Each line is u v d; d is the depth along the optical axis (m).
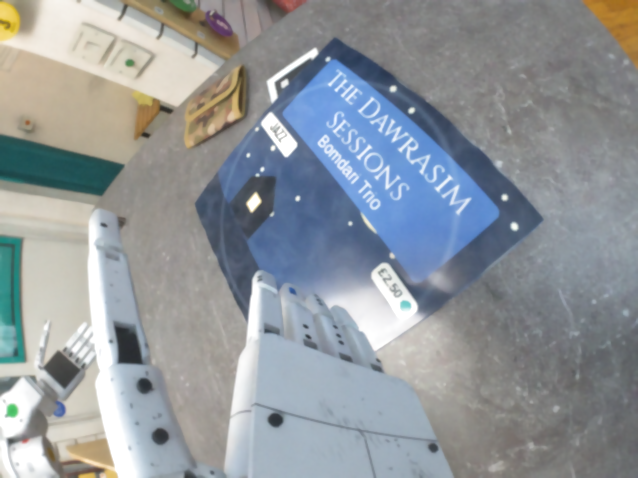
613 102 0.151
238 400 0.086
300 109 0.331
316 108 0.318
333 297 0.286
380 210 0.267
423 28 0.257
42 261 1.004
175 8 0.498
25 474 0.218
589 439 0.138
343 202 0.289
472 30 0.227
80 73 1.254
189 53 0.545
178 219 0.459
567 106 0.178
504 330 0.201
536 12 0.186
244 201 0.366
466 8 0.229
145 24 0.431
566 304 0.175
